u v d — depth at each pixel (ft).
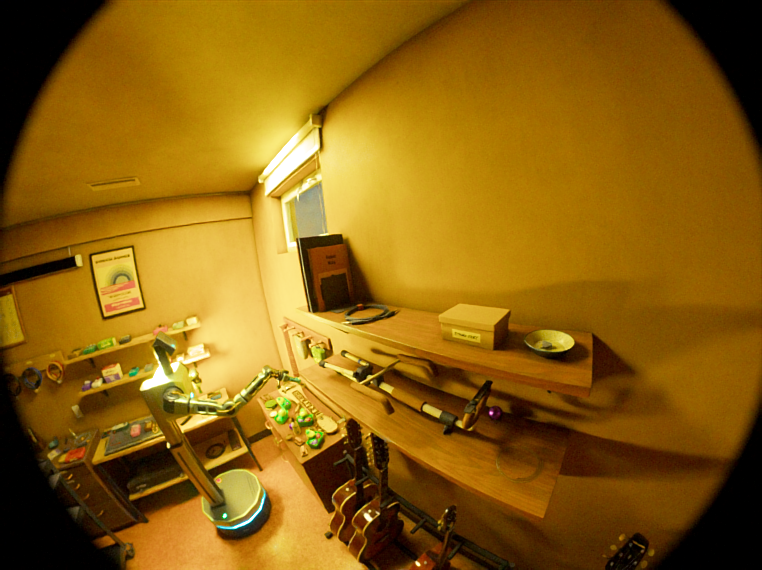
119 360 3.914
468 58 1.487
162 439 3.612
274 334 7.348
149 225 4.478
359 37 1.709
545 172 1.389
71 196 2.331
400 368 2.983
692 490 0.605
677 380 0.875
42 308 2.358
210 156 3.549
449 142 1.863
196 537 2.848
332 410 5.173
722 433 0.539
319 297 2.912
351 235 3.131
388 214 2.574
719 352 0.647
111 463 2.949
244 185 5.825
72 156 1.524
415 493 3.499
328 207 3.401
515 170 1.541
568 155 1.240
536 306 1.647
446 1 1.271
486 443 1.657
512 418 1.865
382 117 2.311
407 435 1.922
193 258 5.531
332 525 3.262
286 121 3.169
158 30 0.851
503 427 1.787
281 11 1.192
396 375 2.991
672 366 0.910
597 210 1.197
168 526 2.840
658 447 0.926
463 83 1.601
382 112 2.293
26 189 1.260
